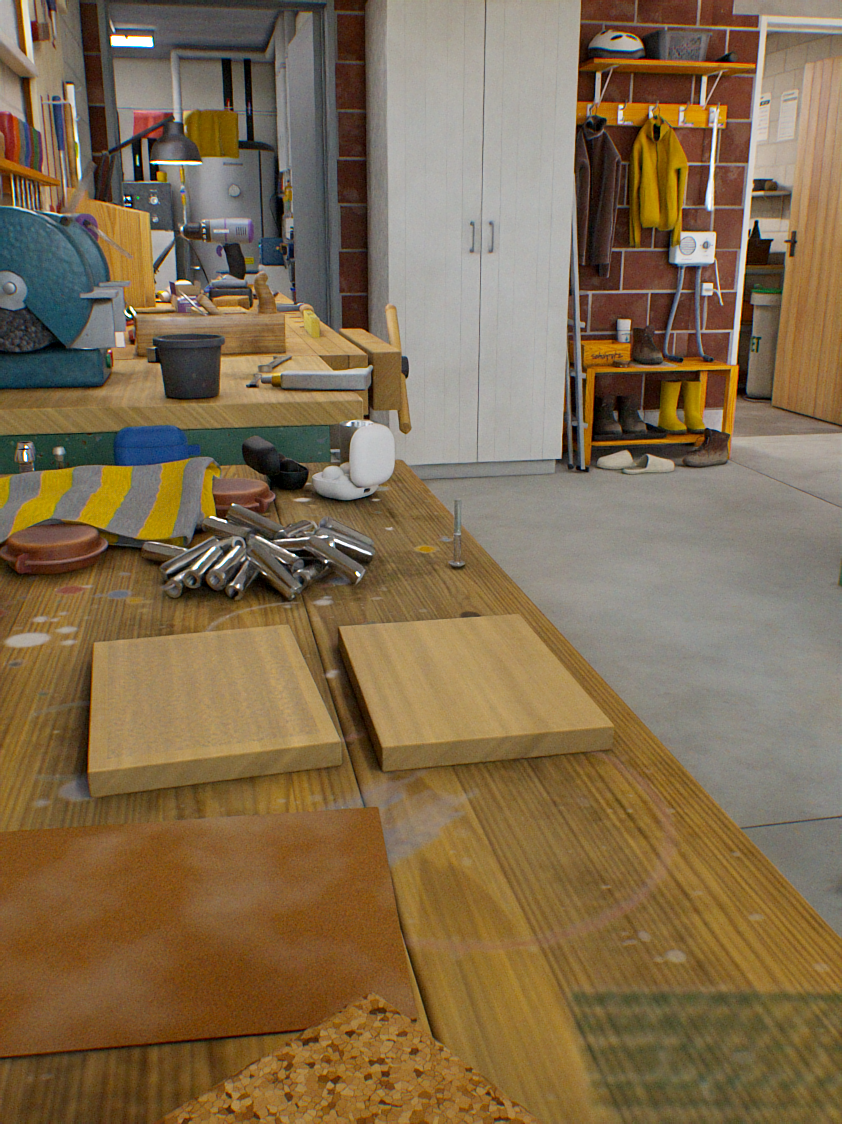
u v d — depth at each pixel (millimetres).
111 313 1302
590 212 4997
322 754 433
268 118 8470
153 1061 282
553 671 502
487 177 4409
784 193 6970
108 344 1312
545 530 3977
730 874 364
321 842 381
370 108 4640
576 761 442
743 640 2908
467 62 4262
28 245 1214
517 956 323
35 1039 288
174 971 315
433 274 4481
